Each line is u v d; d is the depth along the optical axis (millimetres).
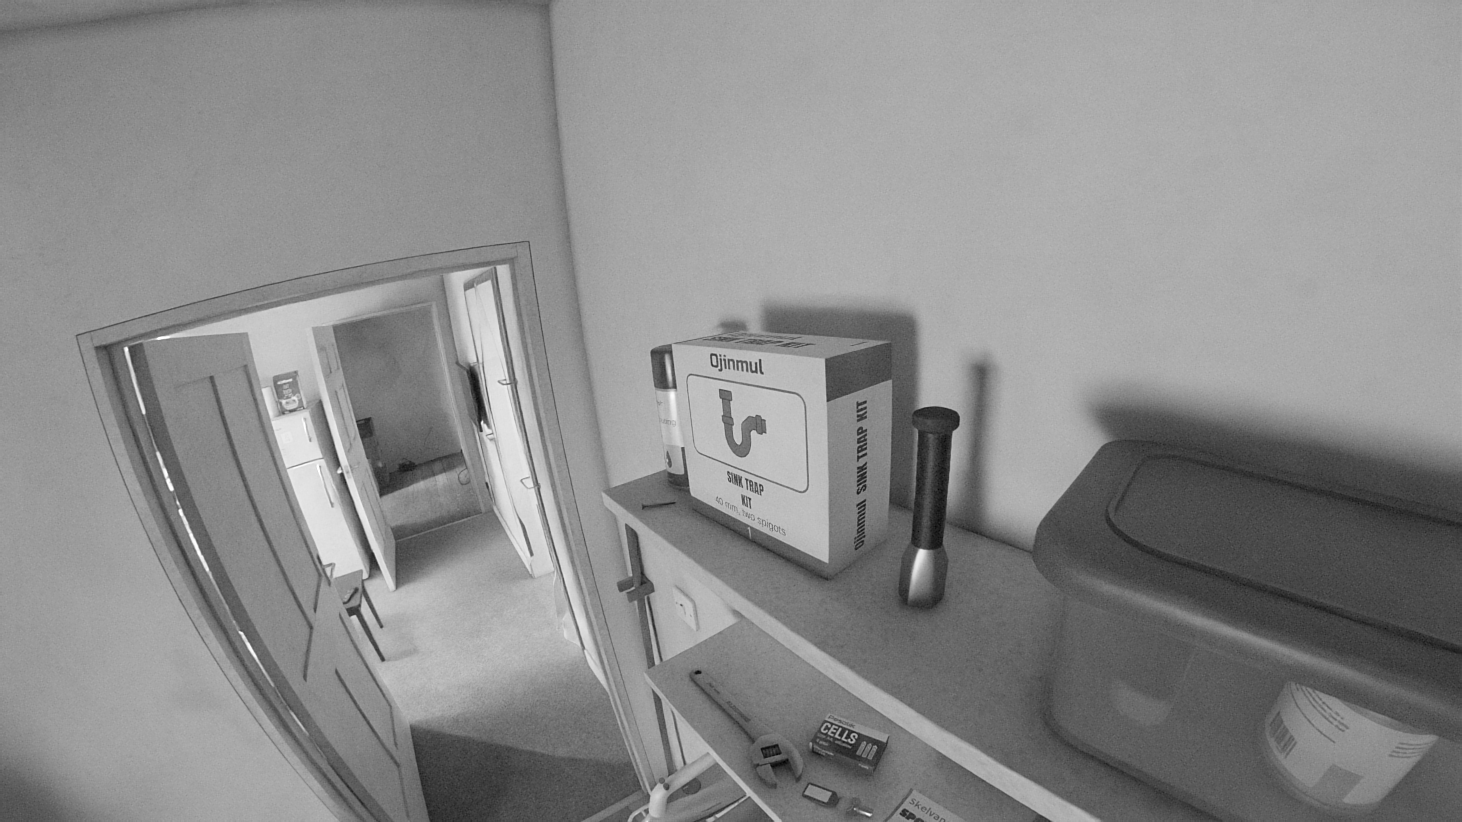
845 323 503
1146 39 202
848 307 493
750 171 550
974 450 415
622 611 1374
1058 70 257
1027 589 340
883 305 457
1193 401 252
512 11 846
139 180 509
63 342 474
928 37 324
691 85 586
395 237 847
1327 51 124
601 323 1037
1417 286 123
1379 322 144
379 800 1118
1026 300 340
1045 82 268
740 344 433
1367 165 129
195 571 719
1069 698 234
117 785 556
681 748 1504
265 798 792
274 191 678
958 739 229
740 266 616
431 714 2047
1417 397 133
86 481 531
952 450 435
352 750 1125
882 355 380
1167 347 260
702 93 574
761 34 464
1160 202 236
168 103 503
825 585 389
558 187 1027
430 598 3044
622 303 927
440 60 796
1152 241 249
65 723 492
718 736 589
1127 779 173
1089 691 234
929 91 344
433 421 5887
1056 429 345
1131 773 175
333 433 2721
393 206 829
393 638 2614
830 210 474
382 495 4964
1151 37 199
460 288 2881
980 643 297
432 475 5477
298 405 2848
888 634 323
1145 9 193
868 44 370
